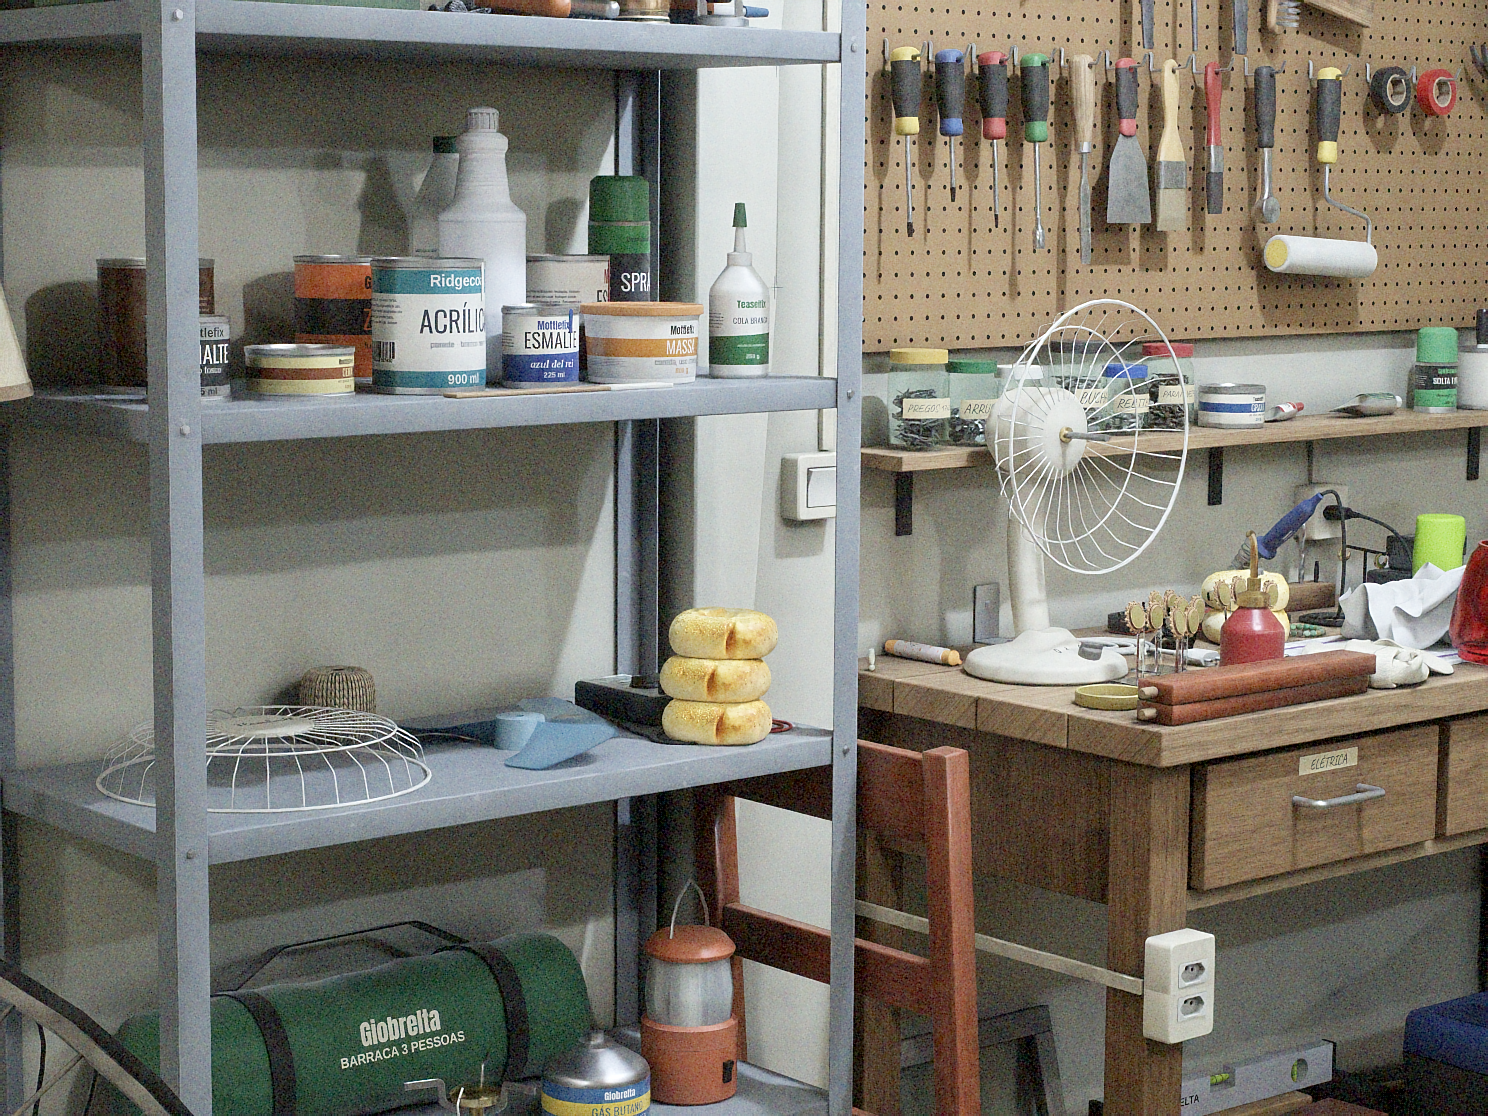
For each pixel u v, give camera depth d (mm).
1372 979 4180
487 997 2977
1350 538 4045
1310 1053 3934
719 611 2978
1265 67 3734
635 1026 3275
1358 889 4138
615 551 3212
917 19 3392
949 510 3537
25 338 2733
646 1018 3018
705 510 3191
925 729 3337
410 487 3028
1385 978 4200
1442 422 3948
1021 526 3347
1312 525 3937
